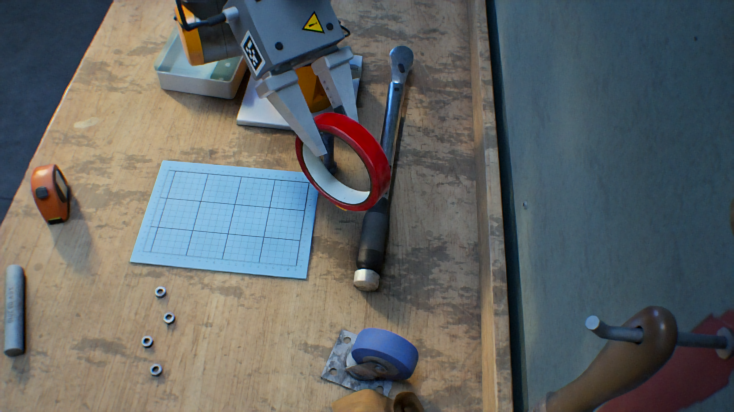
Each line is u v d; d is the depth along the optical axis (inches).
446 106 40.06
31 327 29.51
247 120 37.65
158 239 32.83
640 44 14.22
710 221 10.61
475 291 32.36
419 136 38.40
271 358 29.56
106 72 40.16
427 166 37.05
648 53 13.74
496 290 29.33
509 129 28.01
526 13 26.23
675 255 11.80
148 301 30.83
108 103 38.53
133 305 30.64
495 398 26.33
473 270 33.09
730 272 9.83
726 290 9.89
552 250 20.03
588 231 16.86
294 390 28.71
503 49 30.71
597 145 16.70
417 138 38.29
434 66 42.23
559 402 12.57
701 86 11.26
